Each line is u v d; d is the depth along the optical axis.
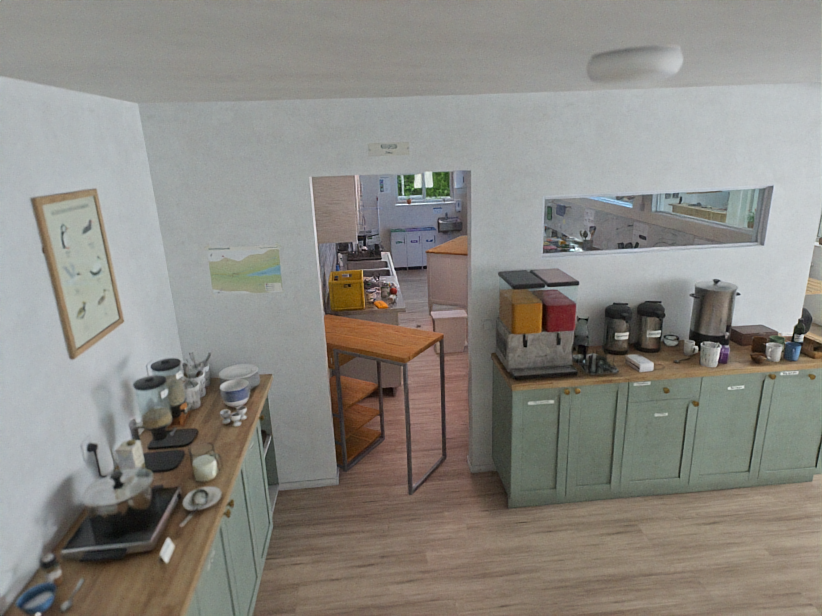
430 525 3.280
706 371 3.162
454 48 1.540
